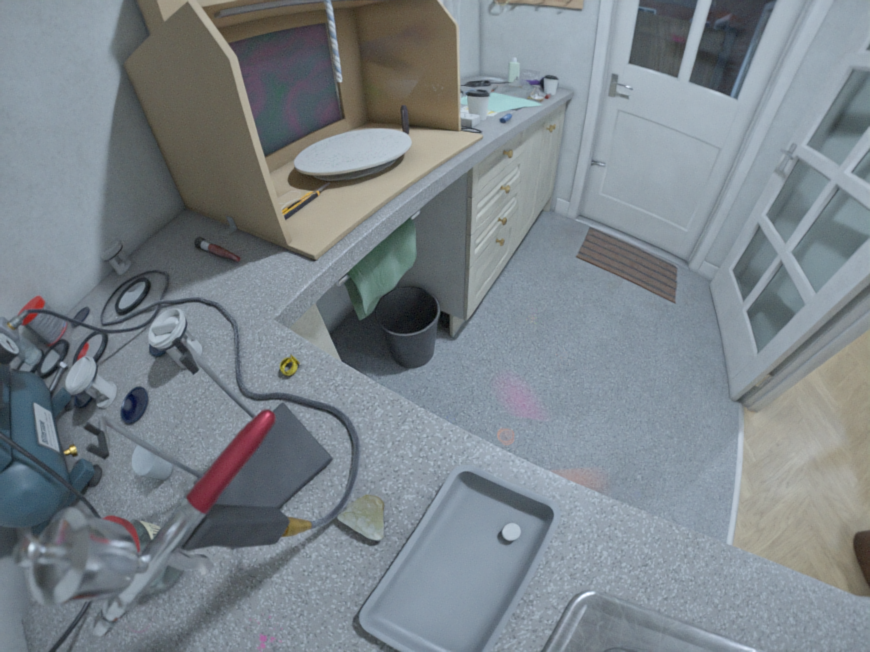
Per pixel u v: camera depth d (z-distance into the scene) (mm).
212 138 411
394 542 252
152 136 533
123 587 67
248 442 134
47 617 150
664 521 232
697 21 846
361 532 247
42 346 426
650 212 1799
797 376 840
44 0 218
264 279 482
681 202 1604
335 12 604
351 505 266
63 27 262
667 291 1647
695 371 1302
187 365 167
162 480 277
